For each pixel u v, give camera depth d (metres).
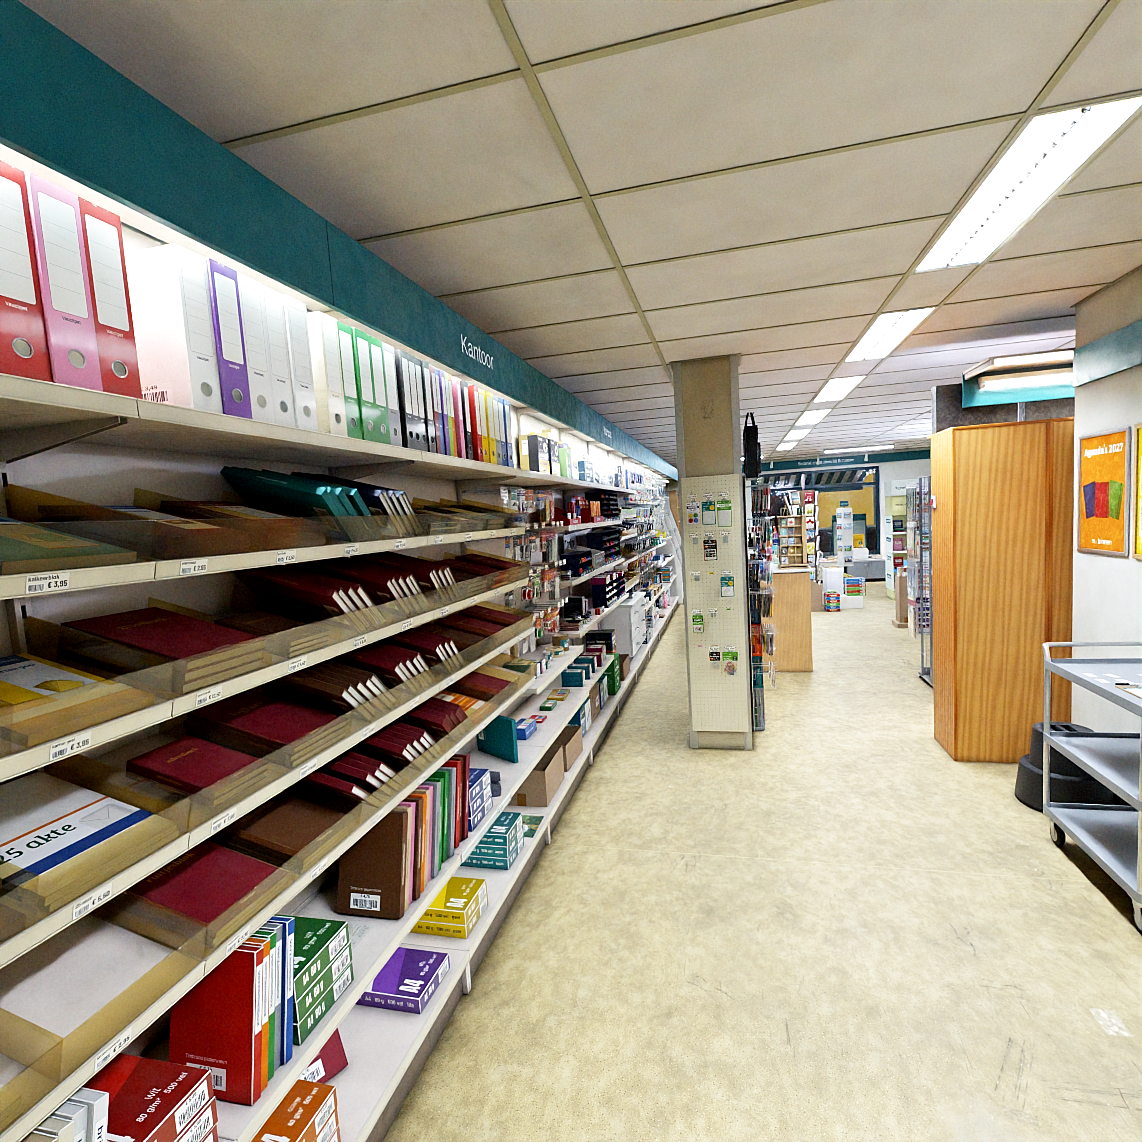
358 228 2.089
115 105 0.995
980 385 3.975
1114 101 1.645
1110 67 1.520
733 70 1.447
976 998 2.106
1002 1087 1.786
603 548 5.455
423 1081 1.924
